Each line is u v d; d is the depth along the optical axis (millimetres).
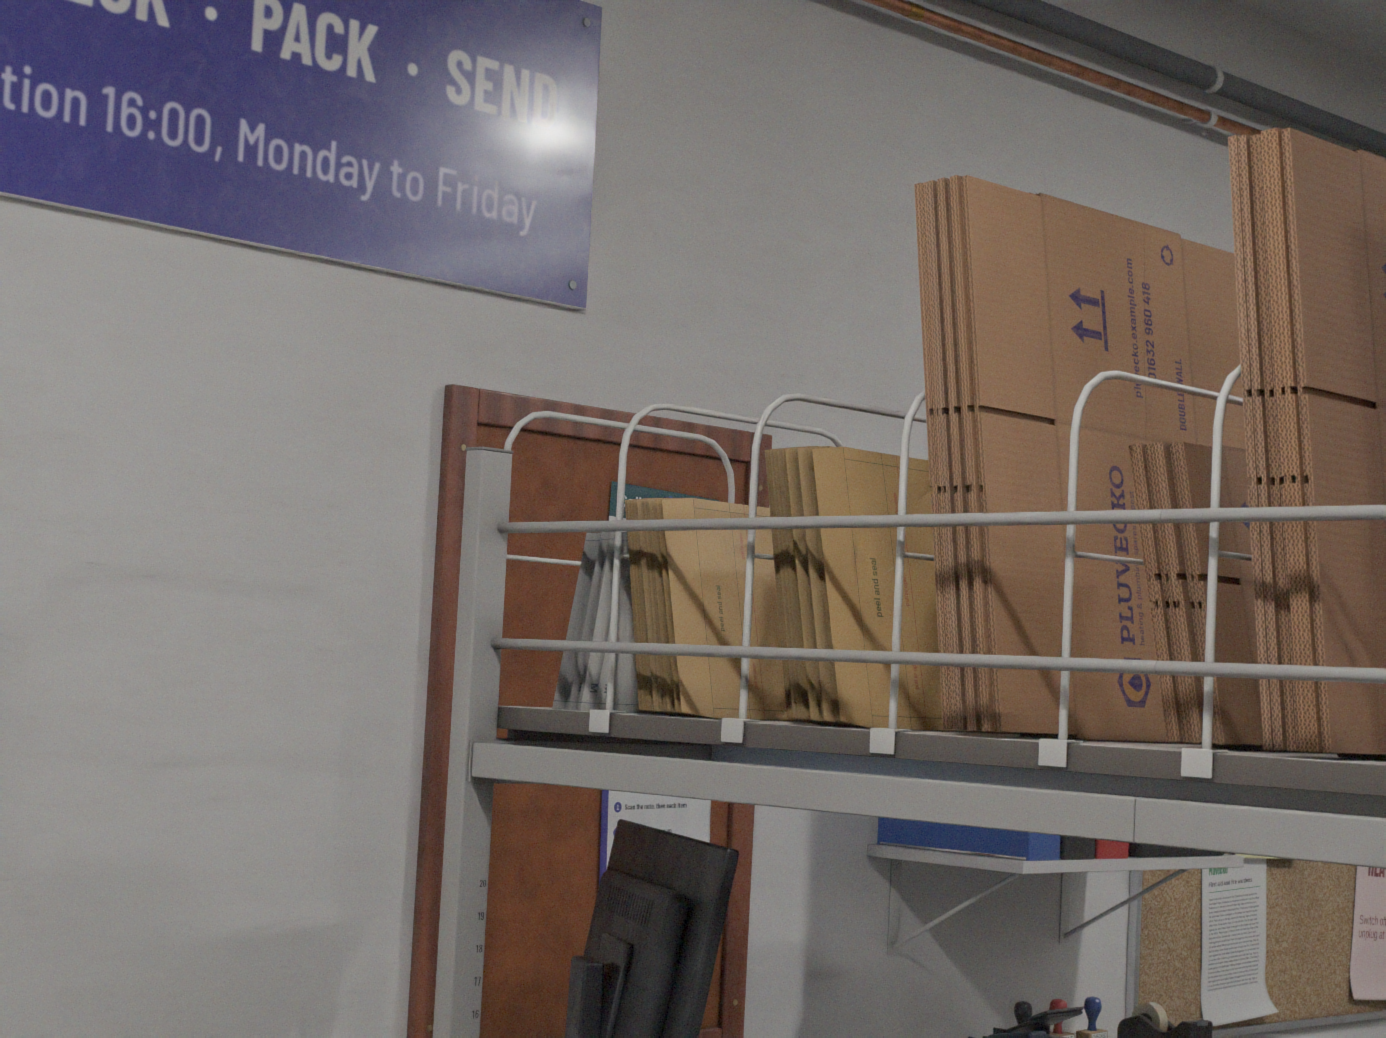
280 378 2877
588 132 3221
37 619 2645
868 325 3641
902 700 2388
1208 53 4309
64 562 2669
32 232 2647
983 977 3818
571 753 2506
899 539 2271
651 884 2641
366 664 2962
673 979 2532
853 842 3601
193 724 2785
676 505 2530
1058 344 2342
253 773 2843
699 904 2519
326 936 2915
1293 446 2001
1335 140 4616
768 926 3468
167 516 2764
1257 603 2017
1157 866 3643
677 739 2453
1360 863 1846
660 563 2526
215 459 2811
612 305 3264
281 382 2878
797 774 2274
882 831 3619
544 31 3167
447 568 3029
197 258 2797
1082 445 2346
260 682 2851
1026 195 2339
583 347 3226
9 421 2624
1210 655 2014
